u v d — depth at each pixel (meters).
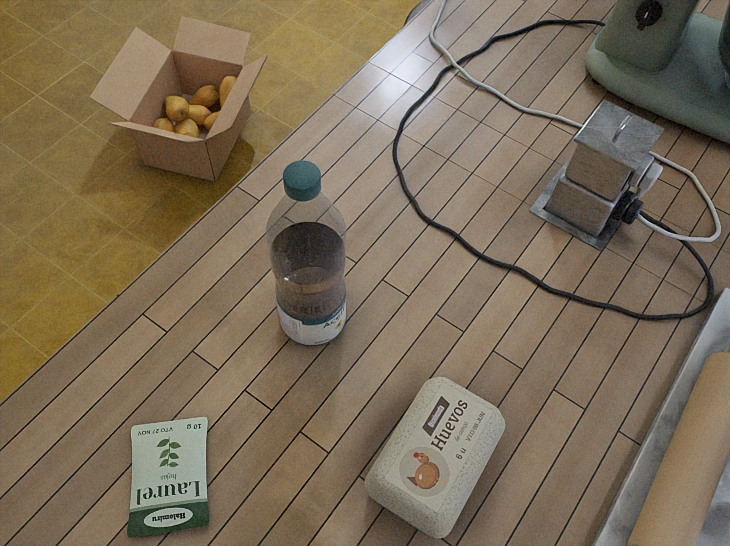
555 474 0.775
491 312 0.878
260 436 0.787
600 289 0.901
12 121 2.201
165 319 0.860
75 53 2.365
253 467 0.769
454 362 0.841
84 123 2.207
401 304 0.880
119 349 0.837
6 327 1.834
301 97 2.295
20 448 0.773
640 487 0.751
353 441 0.787
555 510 0.755
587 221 0.929
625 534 0.726
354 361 0.838
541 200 0.970
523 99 1.073
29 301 1.876
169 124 2.112
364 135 1.025
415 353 0.846
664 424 0.788
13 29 2.414
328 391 0.817
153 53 2.085
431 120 1.045
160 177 2.106
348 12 2.518
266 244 0.921
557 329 0.869
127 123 1.927
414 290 0.892
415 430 0.726
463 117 1.050
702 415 0.742
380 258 0.915
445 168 0.998
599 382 0.834
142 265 1.944
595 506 0.759
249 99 2.283
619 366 0.845
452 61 1.095
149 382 0.817
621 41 1.052
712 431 0.729
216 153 2.050
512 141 1.028
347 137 1.022
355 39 2.447
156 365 0.828
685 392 0.809
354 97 1.064
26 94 2.262
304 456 0.777
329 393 0.816
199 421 0.787
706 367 0.788
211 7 2.508
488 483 0.768
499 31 1.151
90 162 2.127
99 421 0.791
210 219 0.939
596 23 1.140
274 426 0.794
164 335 0.848
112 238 1.987
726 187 0.994
